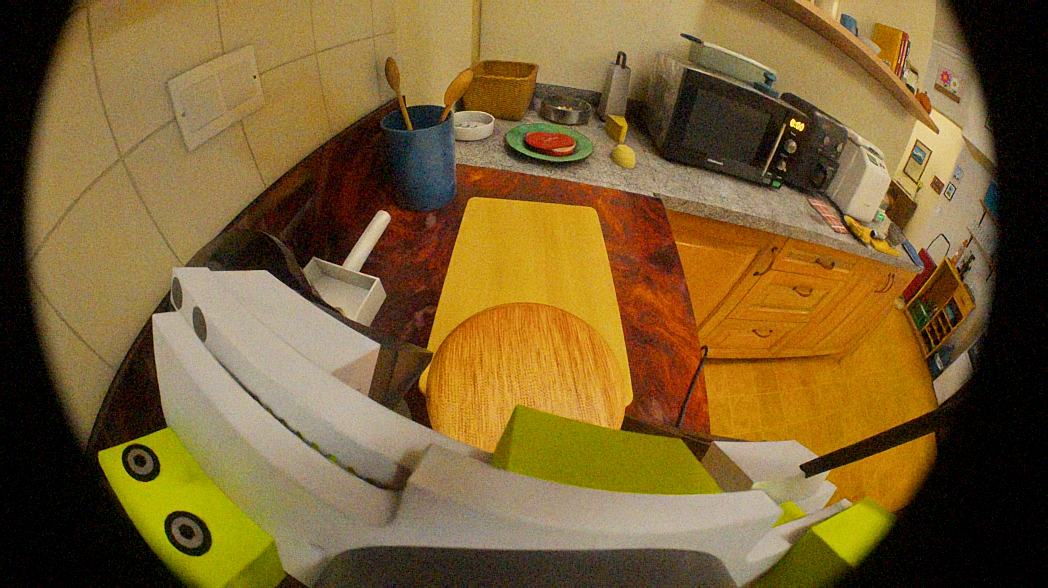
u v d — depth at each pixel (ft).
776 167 2.156
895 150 2.057
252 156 0.859
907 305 3.296
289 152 1.063
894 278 1.762
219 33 0.530
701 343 3.295
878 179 1.653
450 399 0.300
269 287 0.180
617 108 3.019
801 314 2.595
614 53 3.115
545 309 0.413
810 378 3.098
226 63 0.598
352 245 1.470
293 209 1.113
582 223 1.642
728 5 2.287
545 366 0.341
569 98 3.250
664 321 1.207
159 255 0.472
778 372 3.380
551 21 3.035
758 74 2.667
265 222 0.952
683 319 1.211
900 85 1.125
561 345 0.367
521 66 3.368
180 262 0.563
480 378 0.323
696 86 1.989
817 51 2.079
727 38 2.552
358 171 1.580
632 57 3.087
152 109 0.373
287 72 0.921
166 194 0.491
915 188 5.639
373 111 1.647
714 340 3.210
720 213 2.016
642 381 0.987
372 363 0.183
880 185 1.669
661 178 2.232
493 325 0.384
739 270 2.422
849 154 1.981
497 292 1.249
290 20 0.824
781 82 2.590
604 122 3.122
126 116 0.281
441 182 1.653
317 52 1.052
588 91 3.455
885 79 1.390
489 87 2.707
